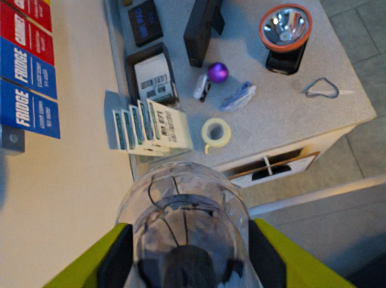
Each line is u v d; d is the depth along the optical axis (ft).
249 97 1.608
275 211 4.194
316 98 1.545
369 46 4.306
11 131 0.769
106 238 0.254
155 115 1.462
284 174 2.622
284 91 1.613
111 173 1.425
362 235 3.760
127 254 0.272
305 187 4.136
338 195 3.968
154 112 1.464
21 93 0.832
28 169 0.937
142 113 1.455
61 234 0.984
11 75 0.817
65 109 1.231
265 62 1.694
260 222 0.291
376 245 3.682
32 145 0.987
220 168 1.918
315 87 1.560
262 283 0.249
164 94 1.859
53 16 1.368
